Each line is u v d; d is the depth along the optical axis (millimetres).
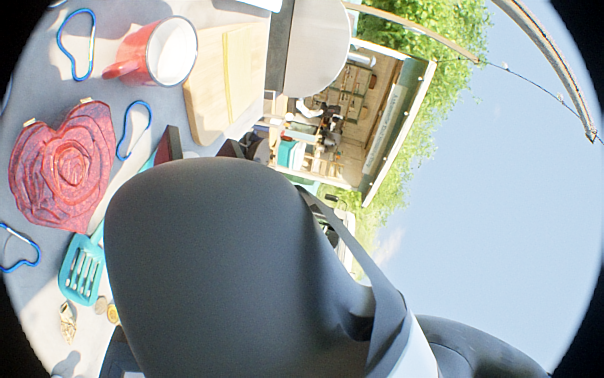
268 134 3871
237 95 426
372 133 5226
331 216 58
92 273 138
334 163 4825
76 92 89
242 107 471
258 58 476
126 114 177
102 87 124
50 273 69
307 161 4484
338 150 5359
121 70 105
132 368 515
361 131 5716
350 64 4376
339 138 5326
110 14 77
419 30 1156
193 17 212
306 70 653
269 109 3469
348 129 5784
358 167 4934
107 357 417
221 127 422
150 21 141
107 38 95
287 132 4641
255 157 2155
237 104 441
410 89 2708
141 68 127
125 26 109
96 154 107
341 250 4092
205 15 234
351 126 5694
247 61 406
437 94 7804
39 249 57
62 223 75
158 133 256
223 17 282
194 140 358
